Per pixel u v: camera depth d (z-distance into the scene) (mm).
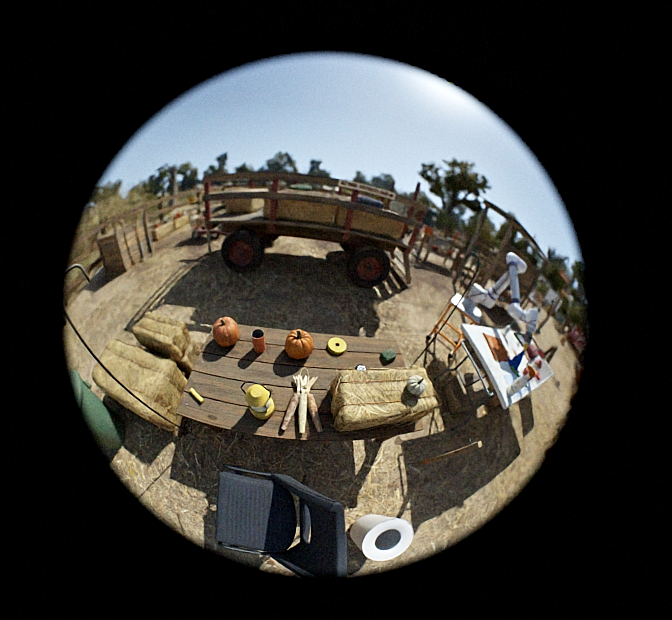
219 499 366
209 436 890
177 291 1951
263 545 241
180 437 758
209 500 530
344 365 1014
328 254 3562
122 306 1469
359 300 2454
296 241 3910
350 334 1924
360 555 358
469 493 619
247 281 2370
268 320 1874
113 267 1953
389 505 686
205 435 884
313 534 284
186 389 690
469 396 1083
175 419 801
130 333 1247
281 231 2421
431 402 658
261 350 963
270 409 692
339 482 832
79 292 1220
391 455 1002
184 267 2437
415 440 1096
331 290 2524
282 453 942
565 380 1599
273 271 2683
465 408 1198
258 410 633
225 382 789
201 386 732
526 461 607
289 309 2068
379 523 437
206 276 2320
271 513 383
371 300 2509
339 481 838
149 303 1661
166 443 708
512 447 845
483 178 15696
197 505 461
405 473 882
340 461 954
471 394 1182
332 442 1060
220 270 2499
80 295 1193
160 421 641
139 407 547
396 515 613
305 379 865
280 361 961
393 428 745
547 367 897
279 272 2685
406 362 1734
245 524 308
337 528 222
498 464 751
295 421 722
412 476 857
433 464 917
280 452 945
